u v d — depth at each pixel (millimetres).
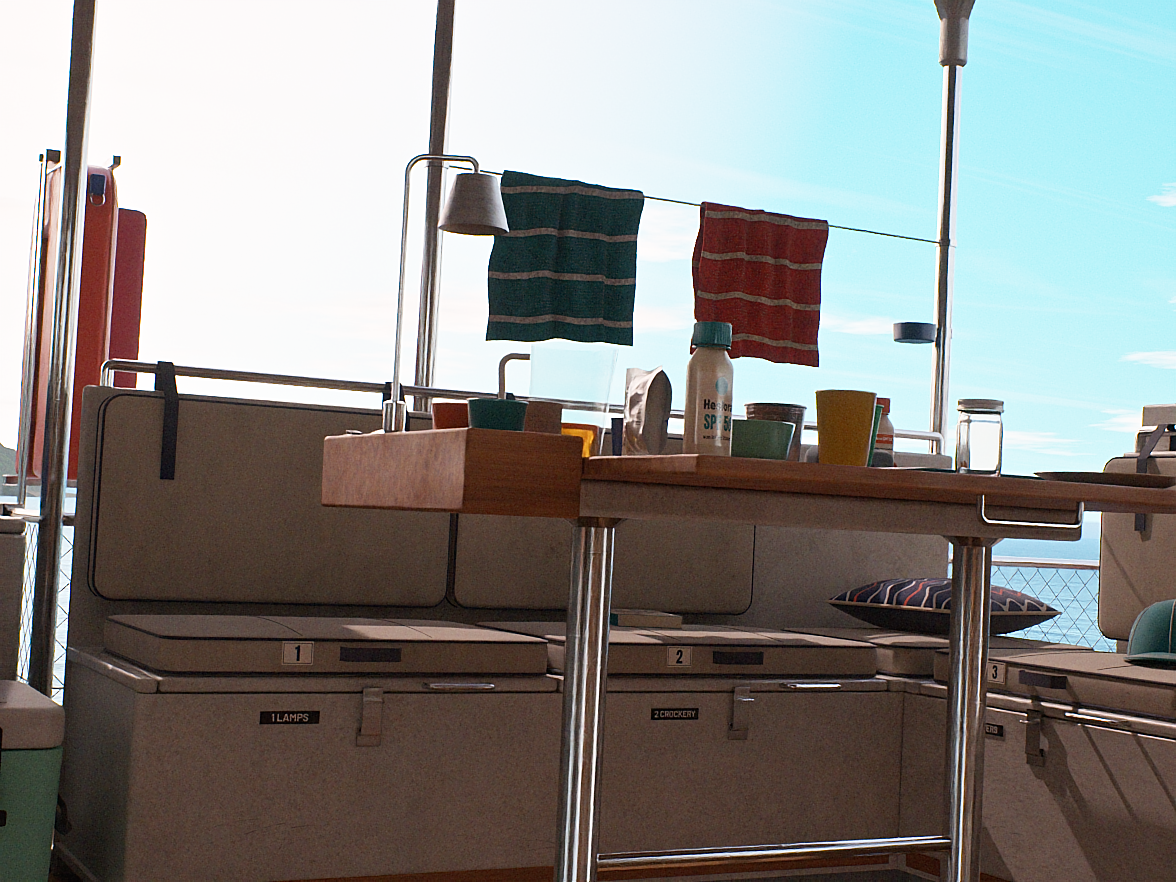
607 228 3528
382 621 2884
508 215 3418
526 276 3427
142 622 2720
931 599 3341
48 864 2411
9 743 2362
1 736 2340
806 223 3765
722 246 3667
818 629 3471
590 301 3494
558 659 2872
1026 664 2871
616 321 3530
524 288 3421
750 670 2994
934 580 3507
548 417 2271
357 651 2626
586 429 2354
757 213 3699
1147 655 2777
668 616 3113
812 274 3759
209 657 2538
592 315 3494
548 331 3453
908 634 3352
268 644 2583
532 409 2264
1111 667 2774
